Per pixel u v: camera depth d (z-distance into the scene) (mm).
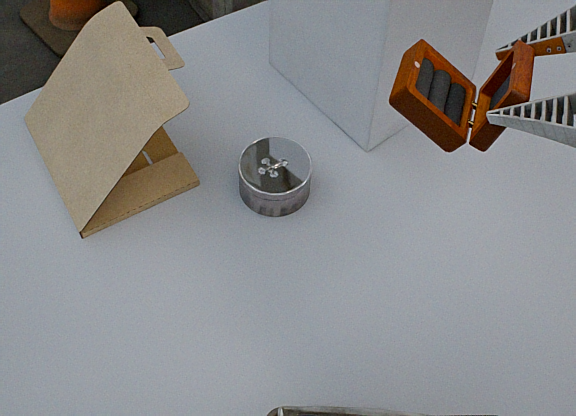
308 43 962
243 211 937
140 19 2212
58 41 2132
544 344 847
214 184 957
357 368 830
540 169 981
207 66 1065
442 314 867
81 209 900
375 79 888
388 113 954
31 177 959
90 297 870
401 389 817
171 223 926
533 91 1055
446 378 825
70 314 857
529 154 994
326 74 966
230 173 967
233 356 835
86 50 928
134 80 874
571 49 565
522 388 818
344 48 905
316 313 865
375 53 861
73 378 816
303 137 1000
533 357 838
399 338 850
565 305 874
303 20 942
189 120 1012
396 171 974
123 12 923
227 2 1975
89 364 825
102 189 882
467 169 978
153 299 870
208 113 1019
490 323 861
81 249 903
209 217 931
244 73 1059
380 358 837
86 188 899
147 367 826
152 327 852
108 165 880
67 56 950
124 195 931
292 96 1038
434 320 862
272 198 903
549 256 910
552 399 811
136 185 939
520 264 903
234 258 901
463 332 855
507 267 901
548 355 840
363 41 867
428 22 870
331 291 880
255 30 1106
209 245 910
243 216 933
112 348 836
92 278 883
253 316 862
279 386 817
